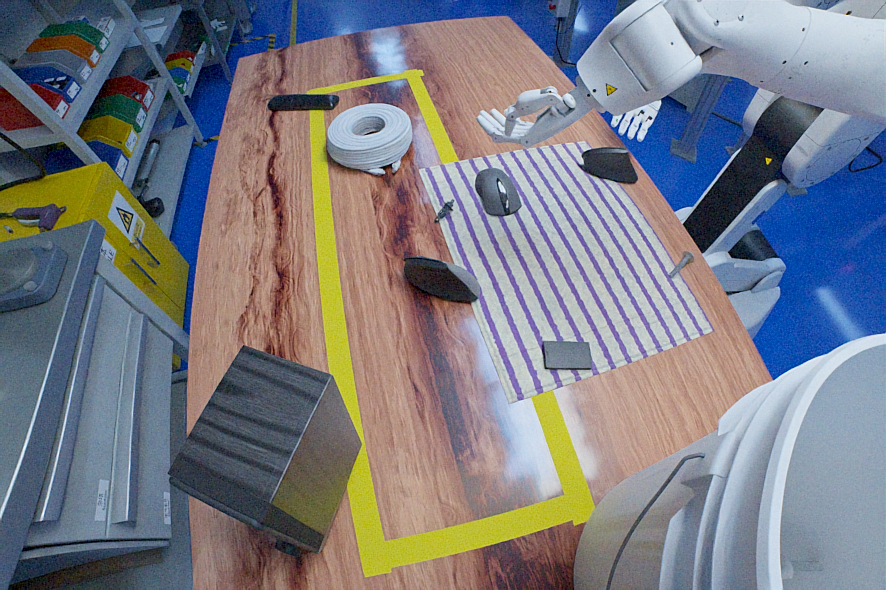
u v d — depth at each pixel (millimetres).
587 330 581
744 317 1078
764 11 317
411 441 509
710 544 177
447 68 951
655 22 326
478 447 504
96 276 650
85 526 529
